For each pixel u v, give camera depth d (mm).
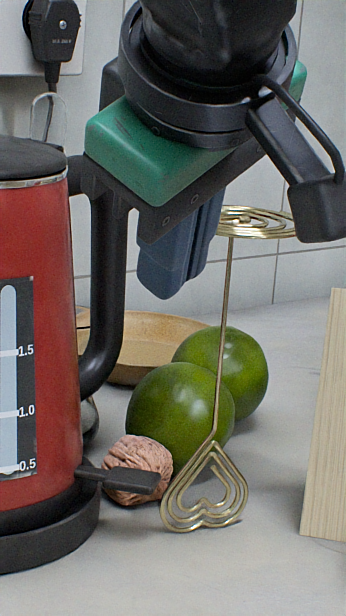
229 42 408
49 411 756
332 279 1361
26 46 1021
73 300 777
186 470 801
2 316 724
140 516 831
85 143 455
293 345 1195
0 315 723
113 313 871
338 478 819
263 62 428
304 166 426
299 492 886
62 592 732
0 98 1071
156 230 460
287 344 1196
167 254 510
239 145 468
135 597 733
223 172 473
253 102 428
